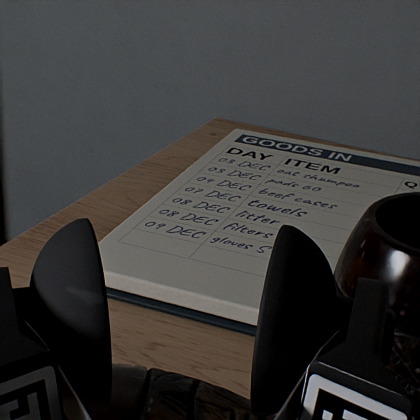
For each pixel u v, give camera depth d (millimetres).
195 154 711
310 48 748
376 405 147
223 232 555
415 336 335
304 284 170
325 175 645
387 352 175
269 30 760
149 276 501
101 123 884
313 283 171
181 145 728
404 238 390
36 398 151
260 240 547
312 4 733
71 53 870
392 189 627
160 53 821
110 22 835
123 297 501
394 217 383
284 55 762
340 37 732
